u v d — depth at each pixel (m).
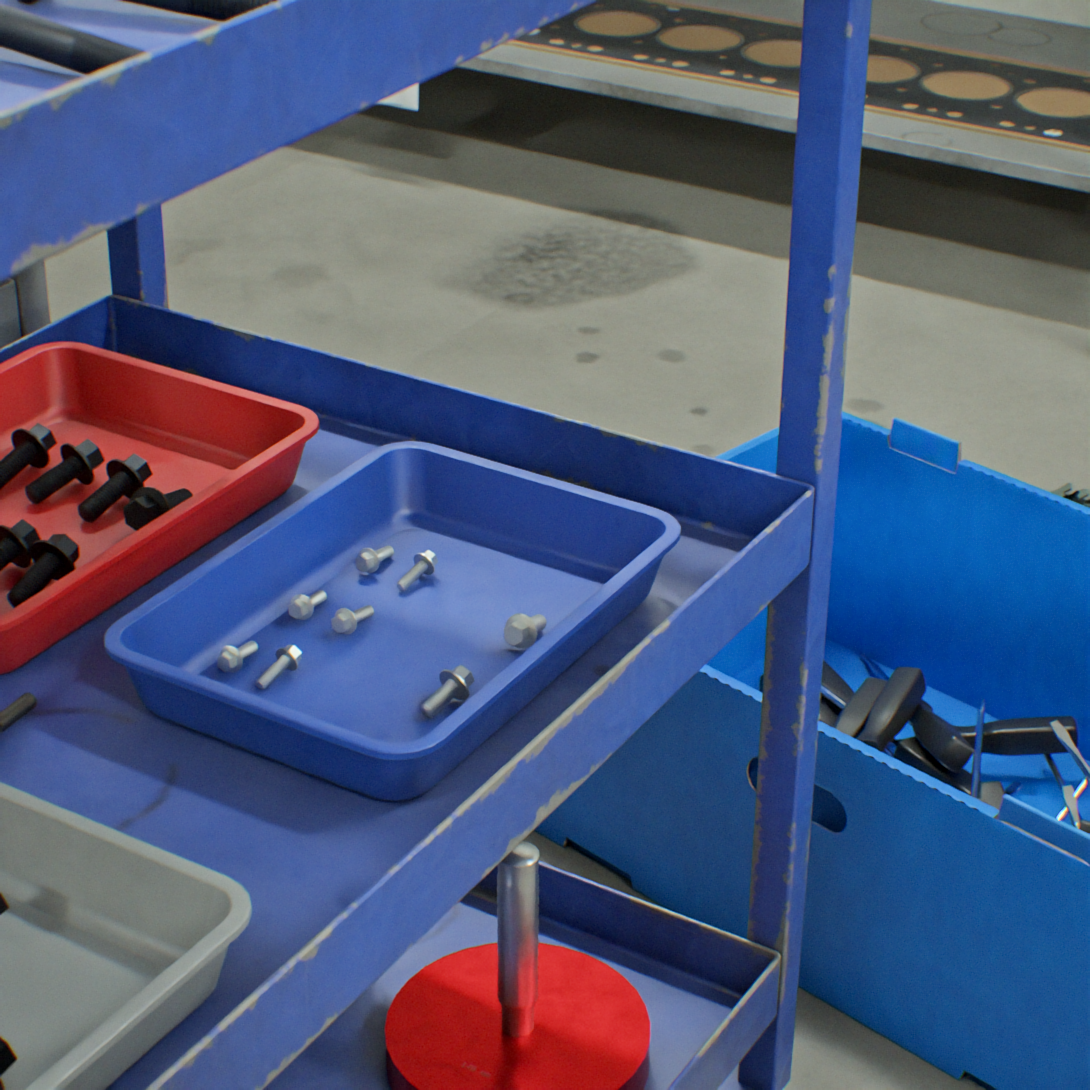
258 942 0.920
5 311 1.407
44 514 1.227
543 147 3.231
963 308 2.745
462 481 1.205
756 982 1.301
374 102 0.751
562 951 1.346
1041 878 1.458
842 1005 1.637
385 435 1.316
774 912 1.316
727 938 1.339
